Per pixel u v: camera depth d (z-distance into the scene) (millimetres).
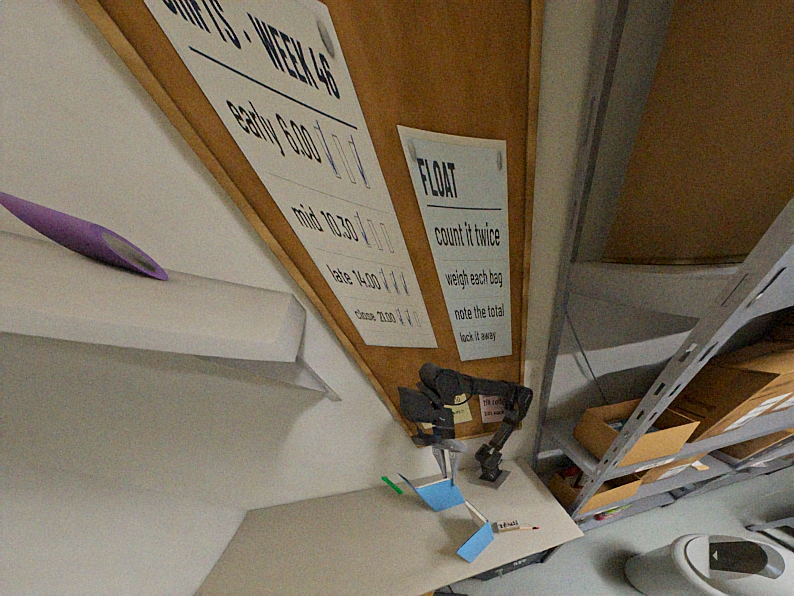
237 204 333
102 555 510
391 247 376
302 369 444
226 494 659
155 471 566
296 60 303
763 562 698
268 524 681
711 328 278
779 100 277
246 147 318
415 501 752
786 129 273
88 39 294
